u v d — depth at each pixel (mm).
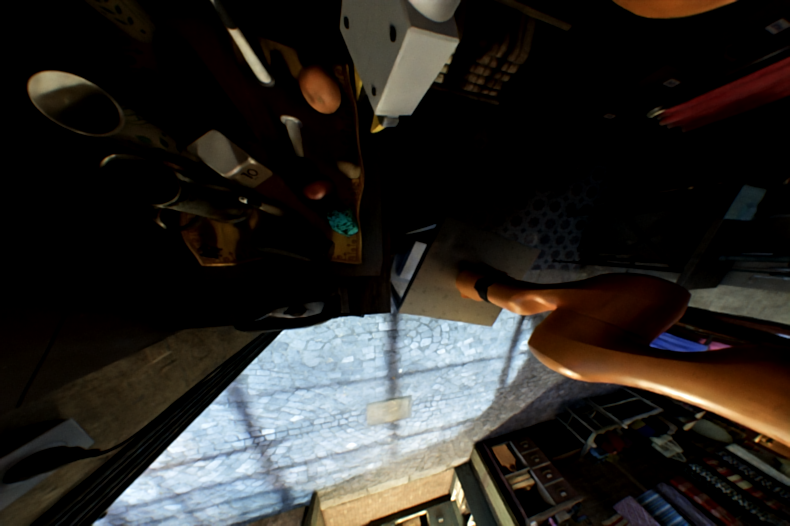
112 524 1529
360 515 2476
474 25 725
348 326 1406
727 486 2138
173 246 336
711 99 899
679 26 711
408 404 1906
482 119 1123
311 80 255
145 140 225
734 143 1033
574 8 635
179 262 347
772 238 945
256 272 382
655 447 2609
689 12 64
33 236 236
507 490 2100
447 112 1065
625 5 62
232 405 1404
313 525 1872
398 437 2064
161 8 244
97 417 288
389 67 126
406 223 1235
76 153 274
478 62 799
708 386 152
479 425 2401
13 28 228
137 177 231
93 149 277
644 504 2039
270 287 396
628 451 2520
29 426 230
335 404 1658
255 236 301
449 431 2281
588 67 1001
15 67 228
